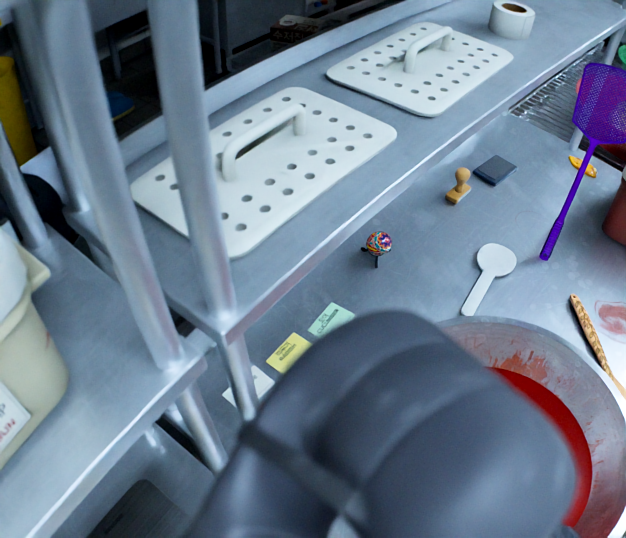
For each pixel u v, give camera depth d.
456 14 0.803
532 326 0.843
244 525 0.162
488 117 0.639
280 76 0.617
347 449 0.158
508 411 0.154
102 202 0.244
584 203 1.230
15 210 0.379
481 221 1.134
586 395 0.830
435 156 0.572
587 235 1.168
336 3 3.562
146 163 0.500
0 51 1.908
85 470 0.330
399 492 0.144
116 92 2.496
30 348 0.293
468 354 0.181
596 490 0.771
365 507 0.152
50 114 0.357
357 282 0.994
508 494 0.139
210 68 2.839
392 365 0.165
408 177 0.544
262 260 0.451
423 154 0.561
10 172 0.350
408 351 0.169
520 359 0.861
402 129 0.582
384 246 0.981
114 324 0.395
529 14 0.750
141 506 0.698
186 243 0.449
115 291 0.411
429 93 0.619
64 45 0.168
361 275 1.005
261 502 0.171
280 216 0.469
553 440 0.156
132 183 0.482
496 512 0.138
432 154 0.565
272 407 0.173
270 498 0.174
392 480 0.146
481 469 0.139
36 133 2.362
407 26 0.746
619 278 1.112
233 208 0.467
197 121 0.268
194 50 0.233
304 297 0.959
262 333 0.906
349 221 0.491
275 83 0.607
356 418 0.159
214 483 0.169
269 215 0.468
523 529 0.142
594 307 1.054
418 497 0.141
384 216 1.098
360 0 3.645
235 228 0.458
